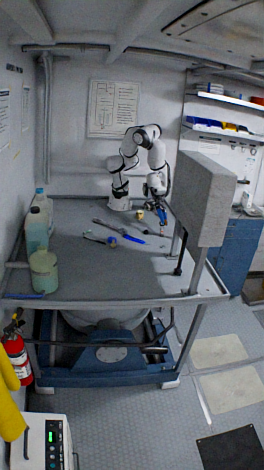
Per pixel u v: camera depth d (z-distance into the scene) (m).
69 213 1.897
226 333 2.086
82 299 1.146
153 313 1.981
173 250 1.472
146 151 2.062
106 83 1.787
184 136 2.019
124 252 1.509
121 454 1.162
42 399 1.458
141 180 2.165
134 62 1.716
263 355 1.842
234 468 1.016
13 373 0.605
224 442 1.201
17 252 1.404
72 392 1.541
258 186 2.288
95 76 1.759
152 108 1.914
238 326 2.157
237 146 2.097
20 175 1.529
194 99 1.890
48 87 1.688
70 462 0.820
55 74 1.715
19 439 0.814
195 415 1.411
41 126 1.877
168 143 2.051
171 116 1.955
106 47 1.211
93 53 1.538
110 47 1.210
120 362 1.492
